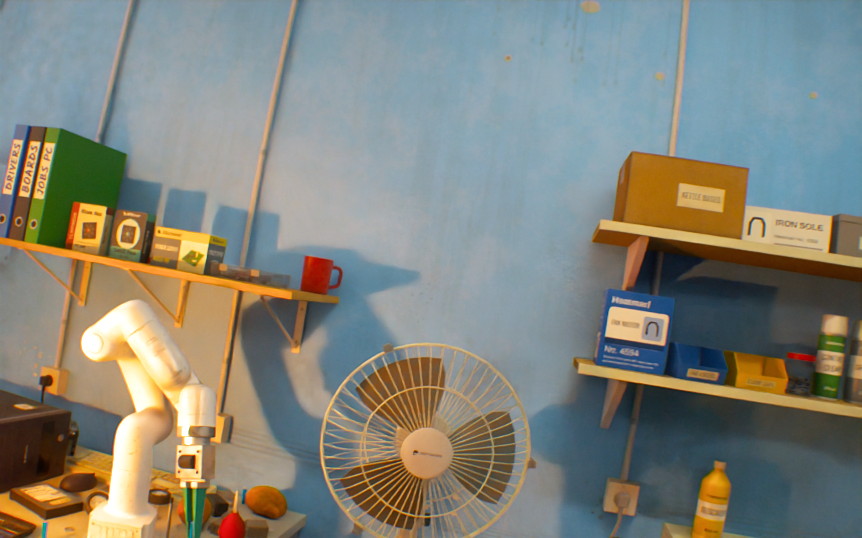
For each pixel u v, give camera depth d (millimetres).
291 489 1657
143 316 1205
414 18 1707
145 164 1847
